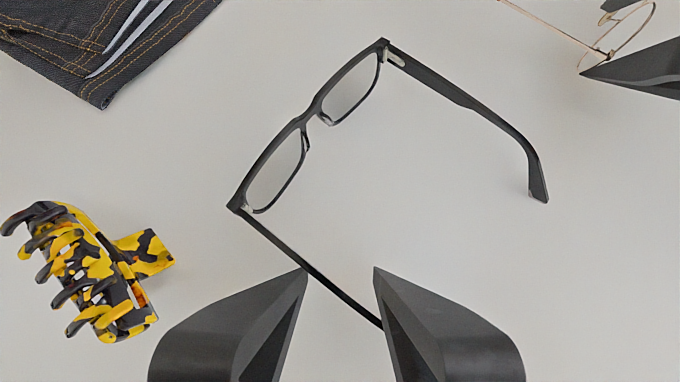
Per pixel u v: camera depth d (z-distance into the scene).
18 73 0.197
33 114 0.189
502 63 0.211
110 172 0.179
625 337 0.161
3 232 0.122
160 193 0.176
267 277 0.164
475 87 0.204
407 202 0.179
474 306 0.163
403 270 0.168
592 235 0.176
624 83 0.162
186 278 0.163
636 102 0.205
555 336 0.160
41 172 0.178
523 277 0.168
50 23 0.186
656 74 0.134
